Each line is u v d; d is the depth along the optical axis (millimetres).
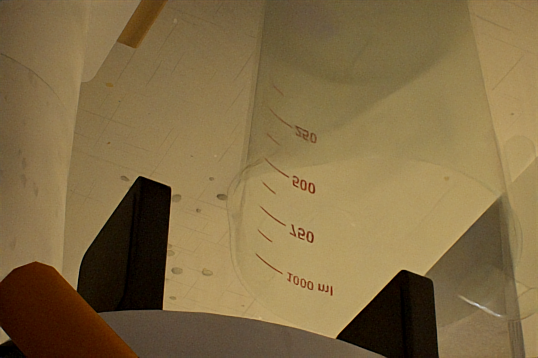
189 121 755
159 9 678
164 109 749
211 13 700
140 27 687
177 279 855
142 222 175
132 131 762
